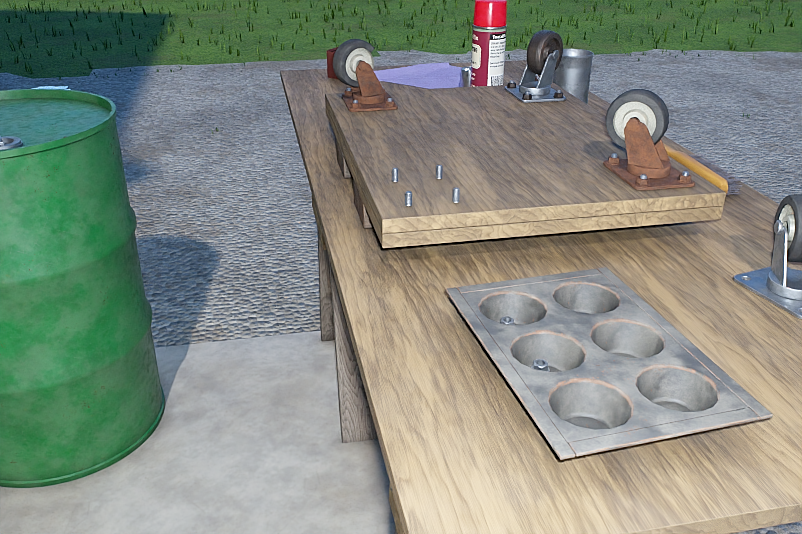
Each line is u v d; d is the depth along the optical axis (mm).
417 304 826
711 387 645
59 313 1483
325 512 1557
